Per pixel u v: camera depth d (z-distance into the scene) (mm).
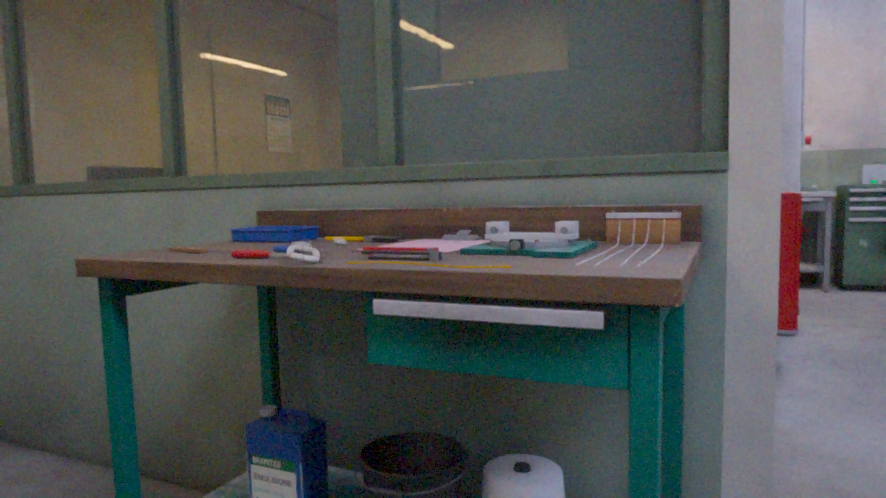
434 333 1015
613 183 1438
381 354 1061
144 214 2085
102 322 1355
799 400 2825
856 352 3598
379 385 1756
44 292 2352
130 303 2154
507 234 1239
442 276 966
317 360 1838
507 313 931
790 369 3307
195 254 1343
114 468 1385
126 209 2120
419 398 1706
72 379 2329
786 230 3067
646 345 876
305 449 1448
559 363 932
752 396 1355
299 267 1079
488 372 981
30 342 2419
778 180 1296
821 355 3559
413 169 1642
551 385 1545
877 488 1980
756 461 1363
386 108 1688
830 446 2315
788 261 3076
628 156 1413
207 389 2037
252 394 1957
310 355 1847
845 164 6021
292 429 1466
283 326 1880
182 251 1407
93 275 1308
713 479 1404
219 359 2002
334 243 1555
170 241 2046
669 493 1370
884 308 4836
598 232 1433
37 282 2364
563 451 1547
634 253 1134
